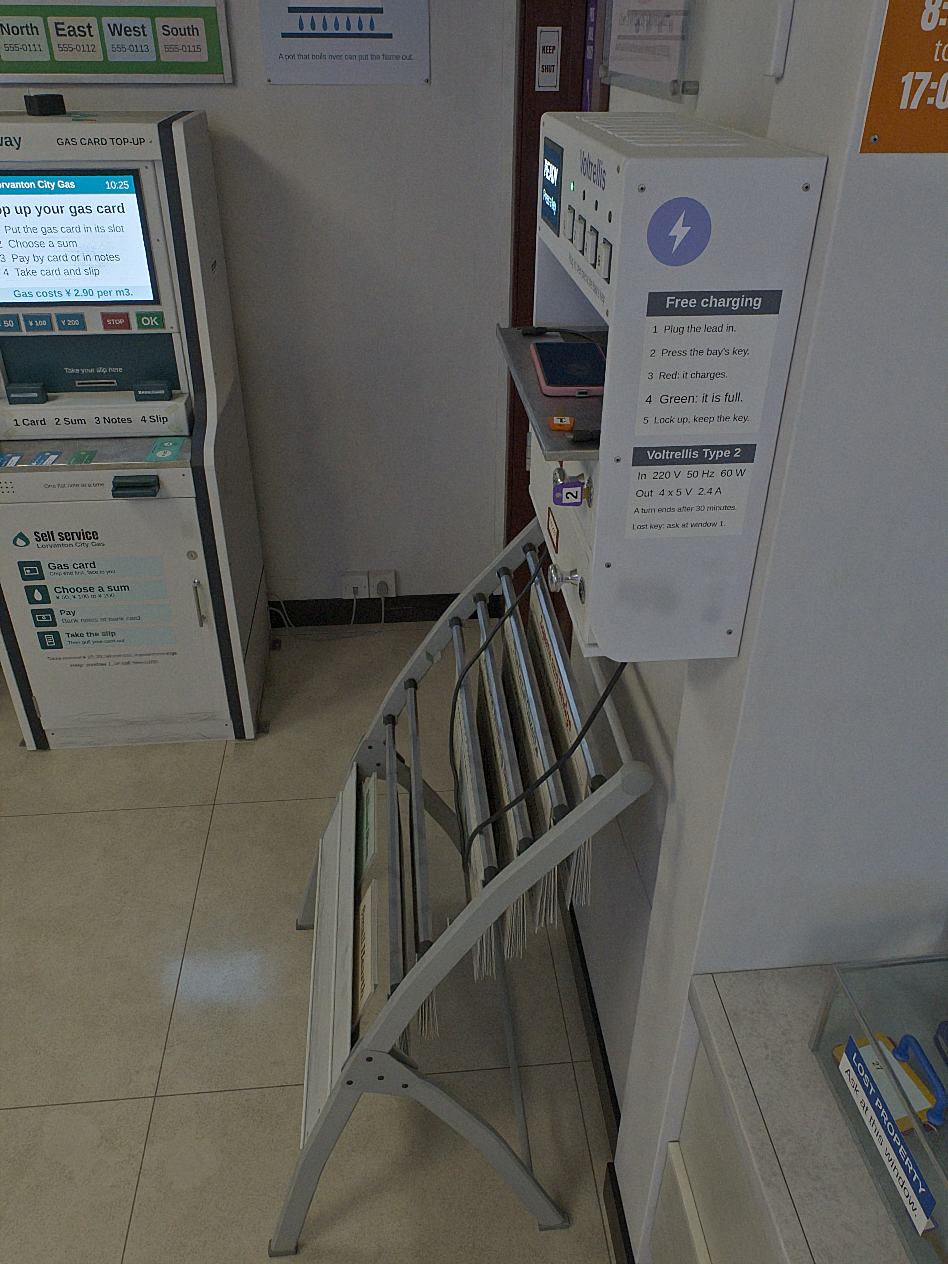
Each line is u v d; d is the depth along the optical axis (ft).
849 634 2.906
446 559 10.363
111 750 8.786
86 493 7.486
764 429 2.616
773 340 2.486
